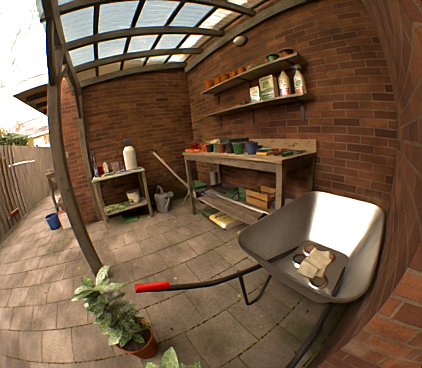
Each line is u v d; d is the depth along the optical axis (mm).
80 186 2011
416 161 185
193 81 2454
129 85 2111
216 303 925
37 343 313
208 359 546
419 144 159
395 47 161
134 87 2161
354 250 697
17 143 2806
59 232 1864
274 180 1653
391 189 699
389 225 461
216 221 1891
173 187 2853
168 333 710
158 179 2681
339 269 642
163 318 816
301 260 778
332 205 967
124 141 2149
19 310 467
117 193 2348
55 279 987
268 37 1172
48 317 579
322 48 833
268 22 1087
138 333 570
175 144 2728
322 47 828
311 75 1015
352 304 548
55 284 929
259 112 1590
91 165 2060
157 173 2653
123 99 2119
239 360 524
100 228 2017
